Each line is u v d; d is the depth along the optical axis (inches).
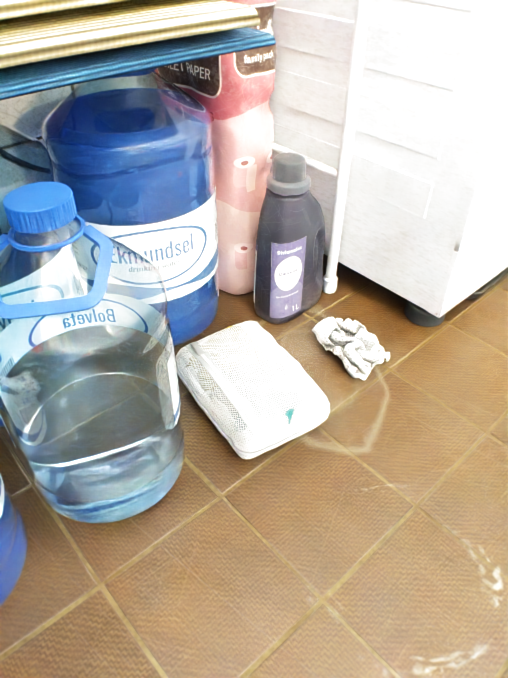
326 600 19.44
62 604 19.14
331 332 29.70
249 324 28.75
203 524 21.74
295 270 29.37
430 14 22.16
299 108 30.27
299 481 23.38
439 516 22.07
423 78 23.73
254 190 29.40
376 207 29.34
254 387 25.98
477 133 23.04
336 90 27.73
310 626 18.69
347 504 22.52
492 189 25.46
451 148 24.33
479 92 22.14
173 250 25.65
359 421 26.04
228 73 24.82
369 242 30.91
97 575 20.06
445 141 24.40
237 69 24.63
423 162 25.80
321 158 30.74
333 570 20.31
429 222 27.12
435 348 30.18
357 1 23.33
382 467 23.98
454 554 20.78
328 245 33.68
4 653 17.83
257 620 18.85
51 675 17.31
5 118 26.77
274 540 21.25
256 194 29.60
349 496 22.81
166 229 24.75
